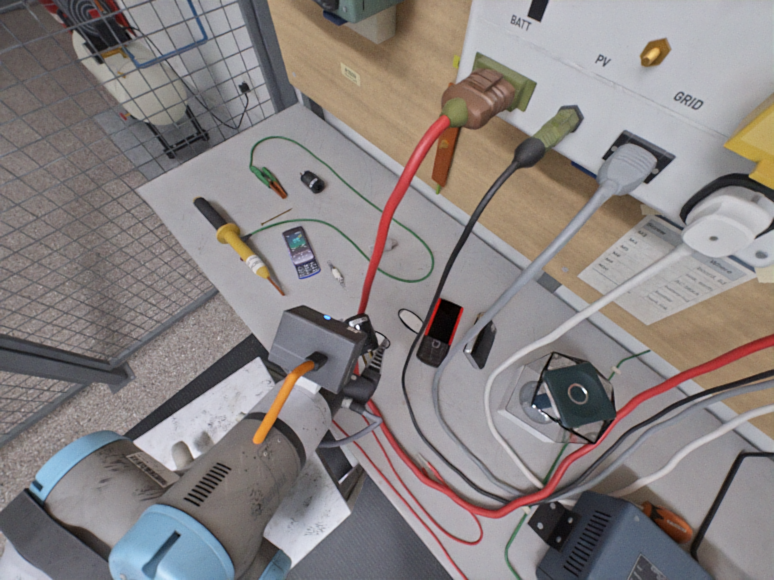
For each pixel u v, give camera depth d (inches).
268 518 7.73
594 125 9.59
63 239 64.02
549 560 17.03
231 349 54.30
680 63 7.41
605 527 15.60
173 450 19.09
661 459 20.33
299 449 8.97
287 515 19.41
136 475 9.54
